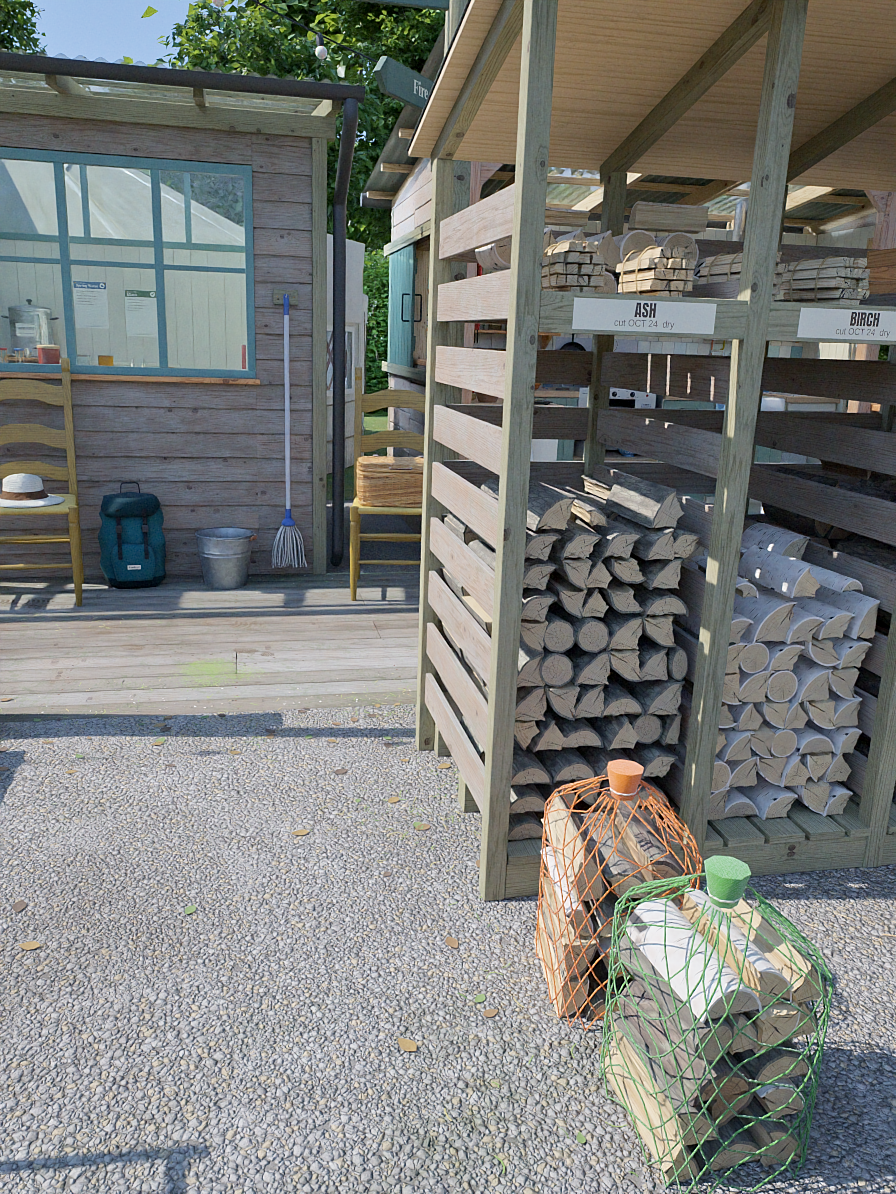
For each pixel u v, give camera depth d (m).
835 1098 1.652
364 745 2.991
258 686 3.453
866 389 2.356
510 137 2.511
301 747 2.960
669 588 2.347
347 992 1.869
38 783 2.670
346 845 2.403
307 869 2.290
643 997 1.610
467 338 4.920
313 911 2.125
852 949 2.063
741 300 1.926
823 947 2.066
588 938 1.788
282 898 2.170
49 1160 1.475
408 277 6.039
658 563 2.152
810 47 2.084
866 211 6.899
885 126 2.479
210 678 3.514
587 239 2.560
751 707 2.302
